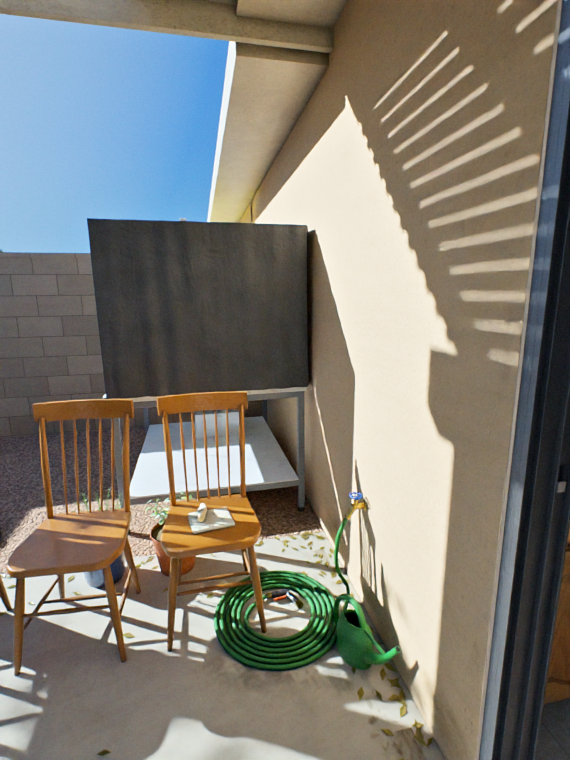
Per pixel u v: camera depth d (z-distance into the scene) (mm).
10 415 4197
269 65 1968
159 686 1518
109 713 1422
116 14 1700
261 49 1902
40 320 4082
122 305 2213
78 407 1860
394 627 1587
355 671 1571
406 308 1364
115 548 1605
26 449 3892
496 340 957
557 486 943
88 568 1514
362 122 1631
